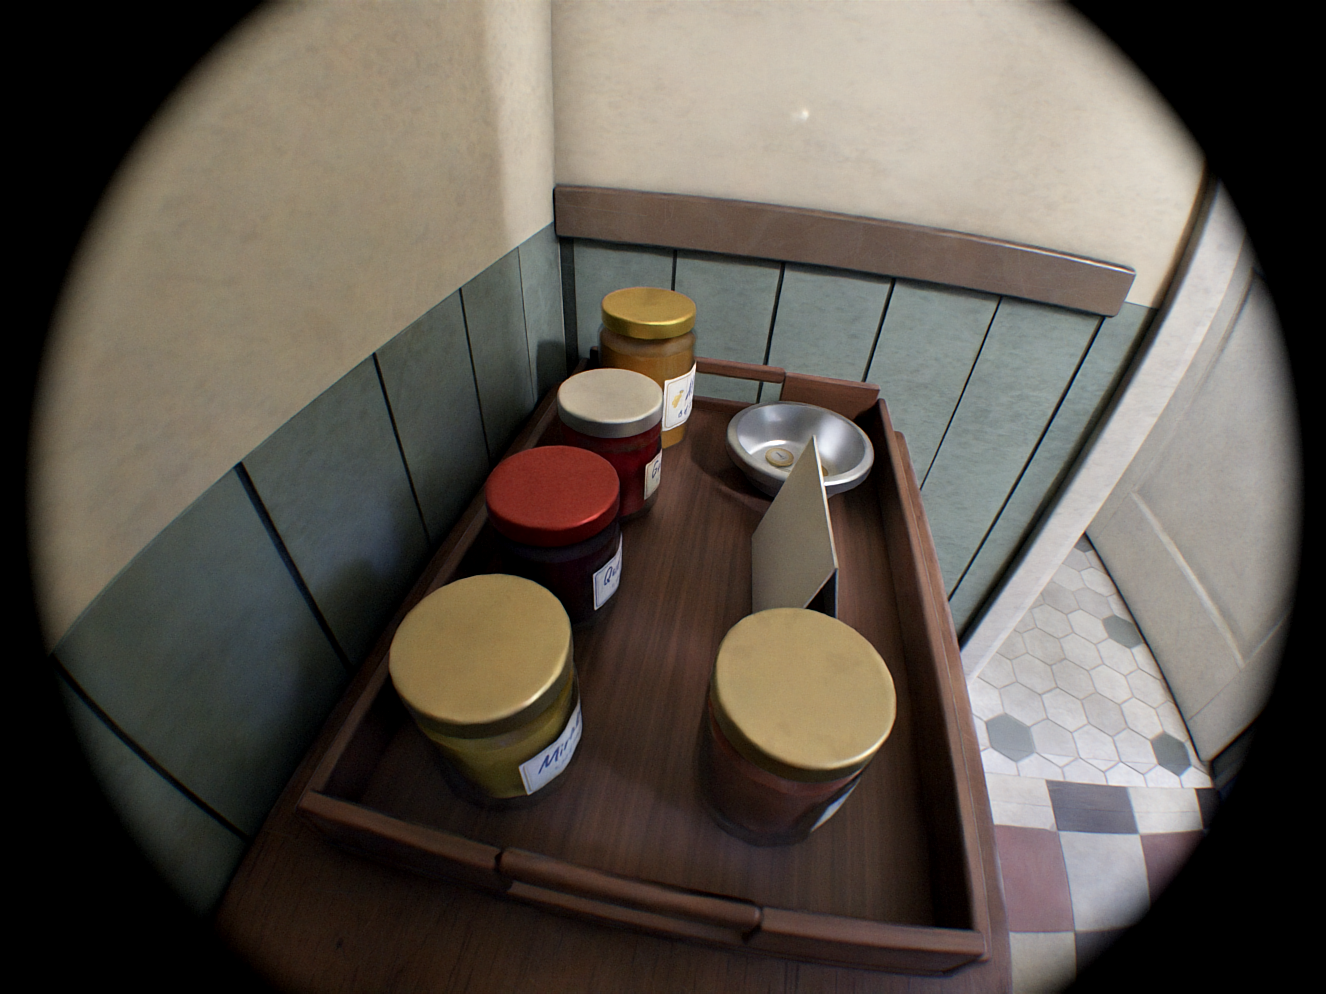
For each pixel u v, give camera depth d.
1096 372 0.478
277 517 0.226
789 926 0.170
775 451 0.447
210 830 0.199
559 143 0.446
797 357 0.530
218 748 0.204
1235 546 1.078
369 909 0.204
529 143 0.400
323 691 0.272
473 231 0.348
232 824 0.213
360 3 0.202
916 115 0.385
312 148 0.204
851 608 0.335
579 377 0.361
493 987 0.187
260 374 0.204
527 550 0.273
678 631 0.315
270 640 0.230
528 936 0.203
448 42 0.273
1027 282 0.434
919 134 0.393
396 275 0.279
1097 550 1.579
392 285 0.277
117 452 0.150
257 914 0.194
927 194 0.419
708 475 0.428
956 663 0.314
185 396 0.172
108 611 0.152
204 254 0.168
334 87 0.205
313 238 0.217
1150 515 1.380
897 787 0.252
